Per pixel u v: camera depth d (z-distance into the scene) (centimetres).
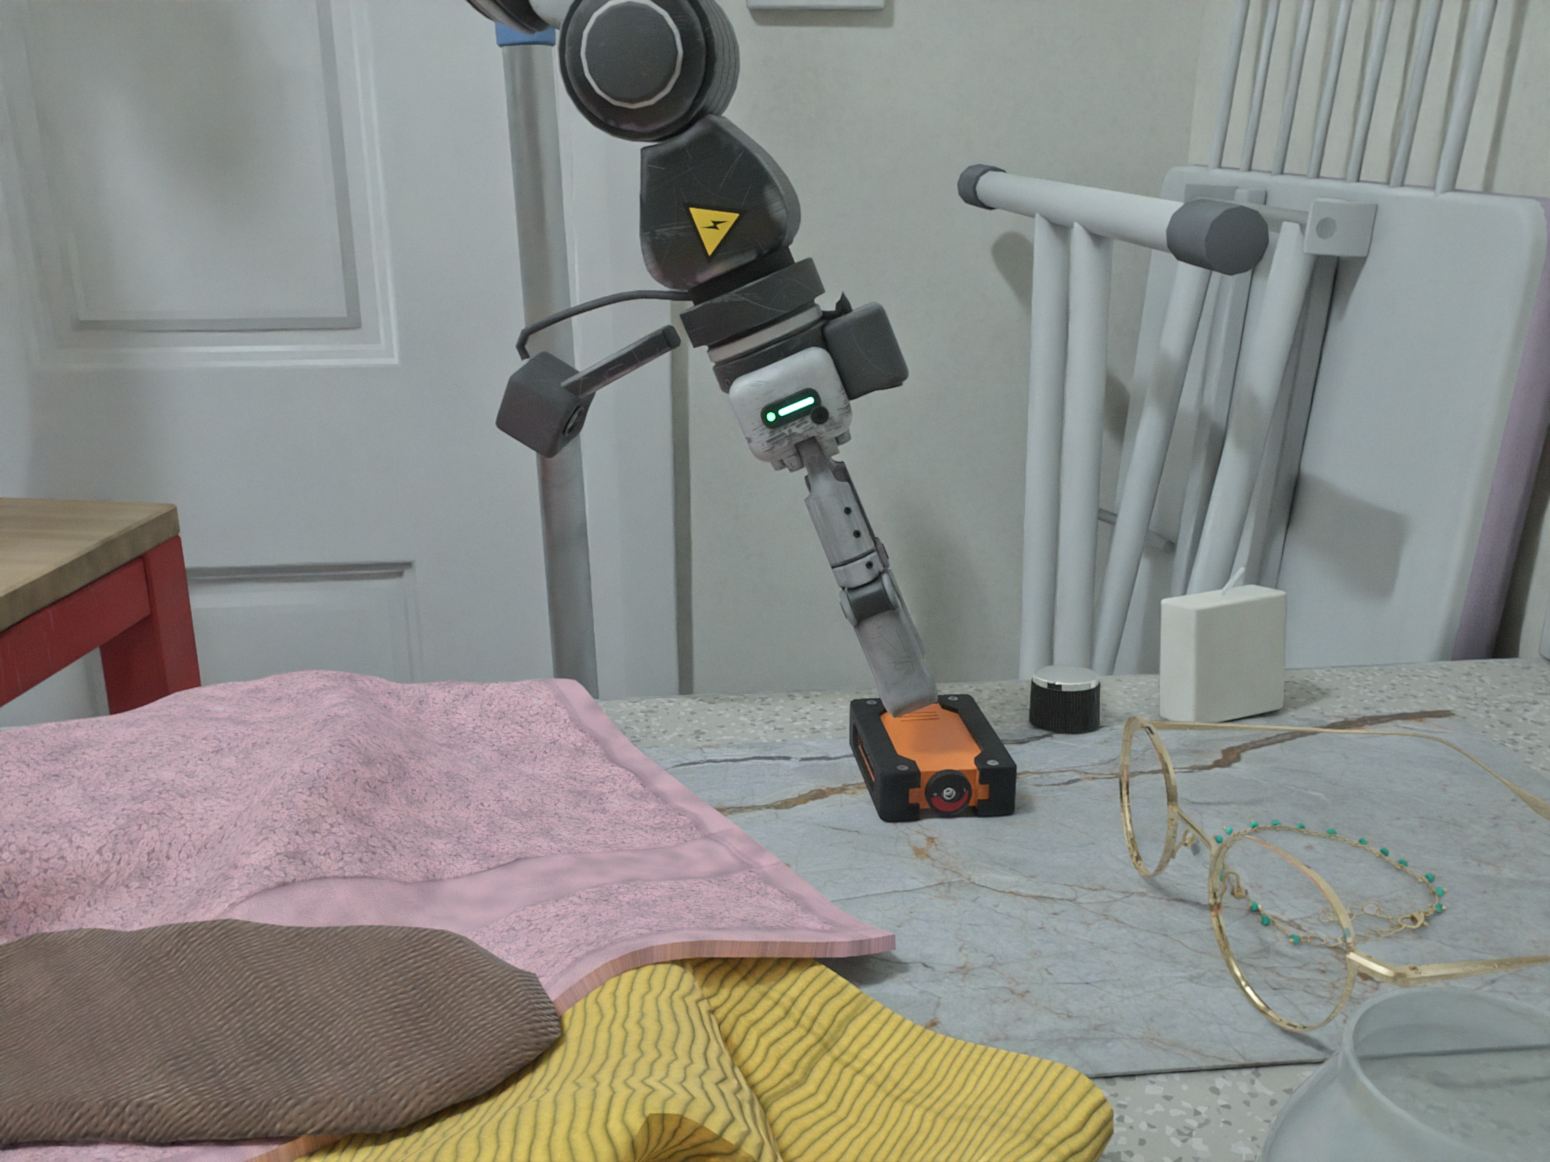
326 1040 30.0
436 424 100.5
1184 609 50.7
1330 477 69.4
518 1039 29.6
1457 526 59.4
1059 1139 27.5
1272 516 73.0
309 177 94.7
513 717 49.8
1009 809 45.1
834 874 41.8
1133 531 83.0
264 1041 30.2
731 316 43.2
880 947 36.6
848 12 88.8
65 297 96.2
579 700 50.5
